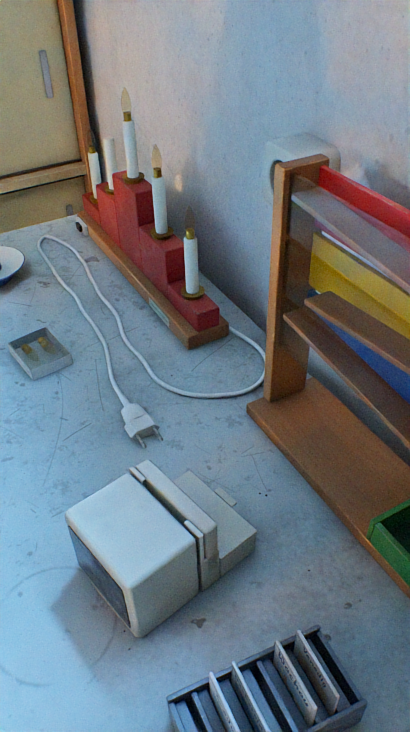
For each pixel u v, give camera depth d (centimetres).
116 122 104.3
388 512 49.9
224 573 50.1
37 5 98.3
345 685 40.9
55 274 87.4
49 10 99.6
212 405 66.1
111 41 94.5
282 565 50.8
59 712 42.1
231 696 40.3
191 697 40.5
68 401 67.2
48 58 103.8
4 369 71.8
